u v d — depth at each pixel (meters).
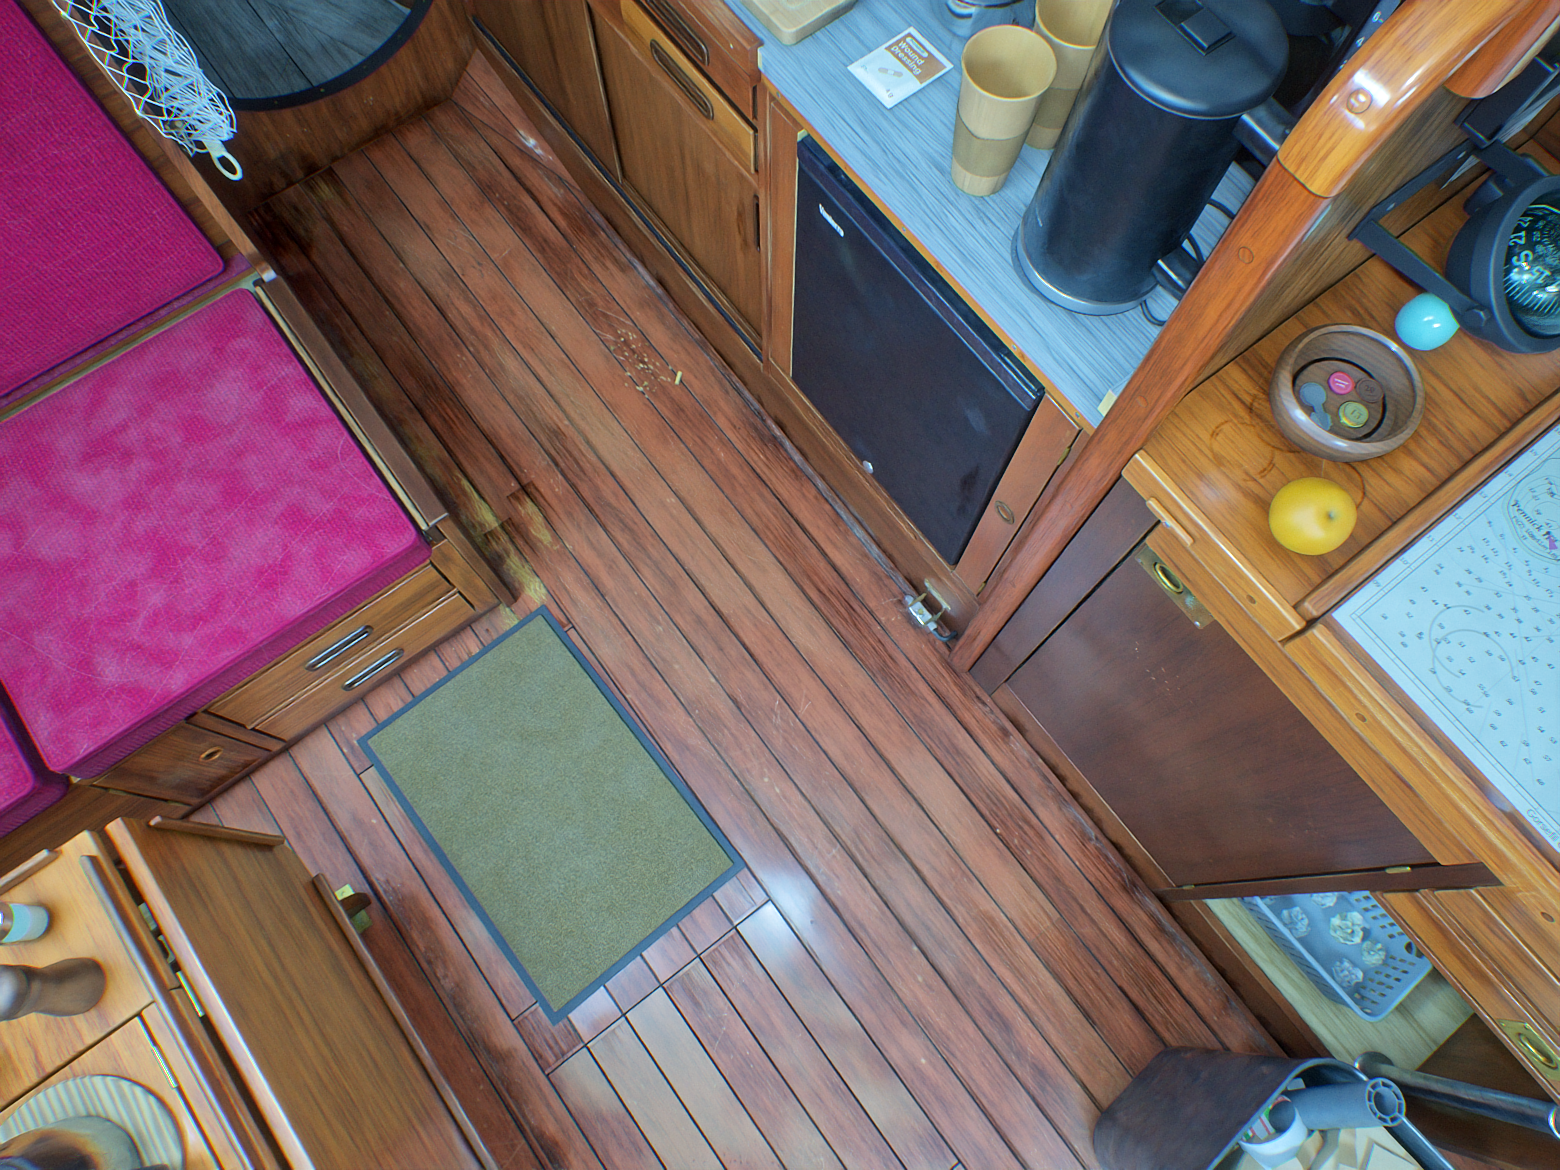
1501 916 0.960
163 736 1.480
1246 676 1.072
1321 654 0.921
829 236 1.305
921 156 1.112
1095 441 1.015
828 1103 1.638
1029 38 0.978
